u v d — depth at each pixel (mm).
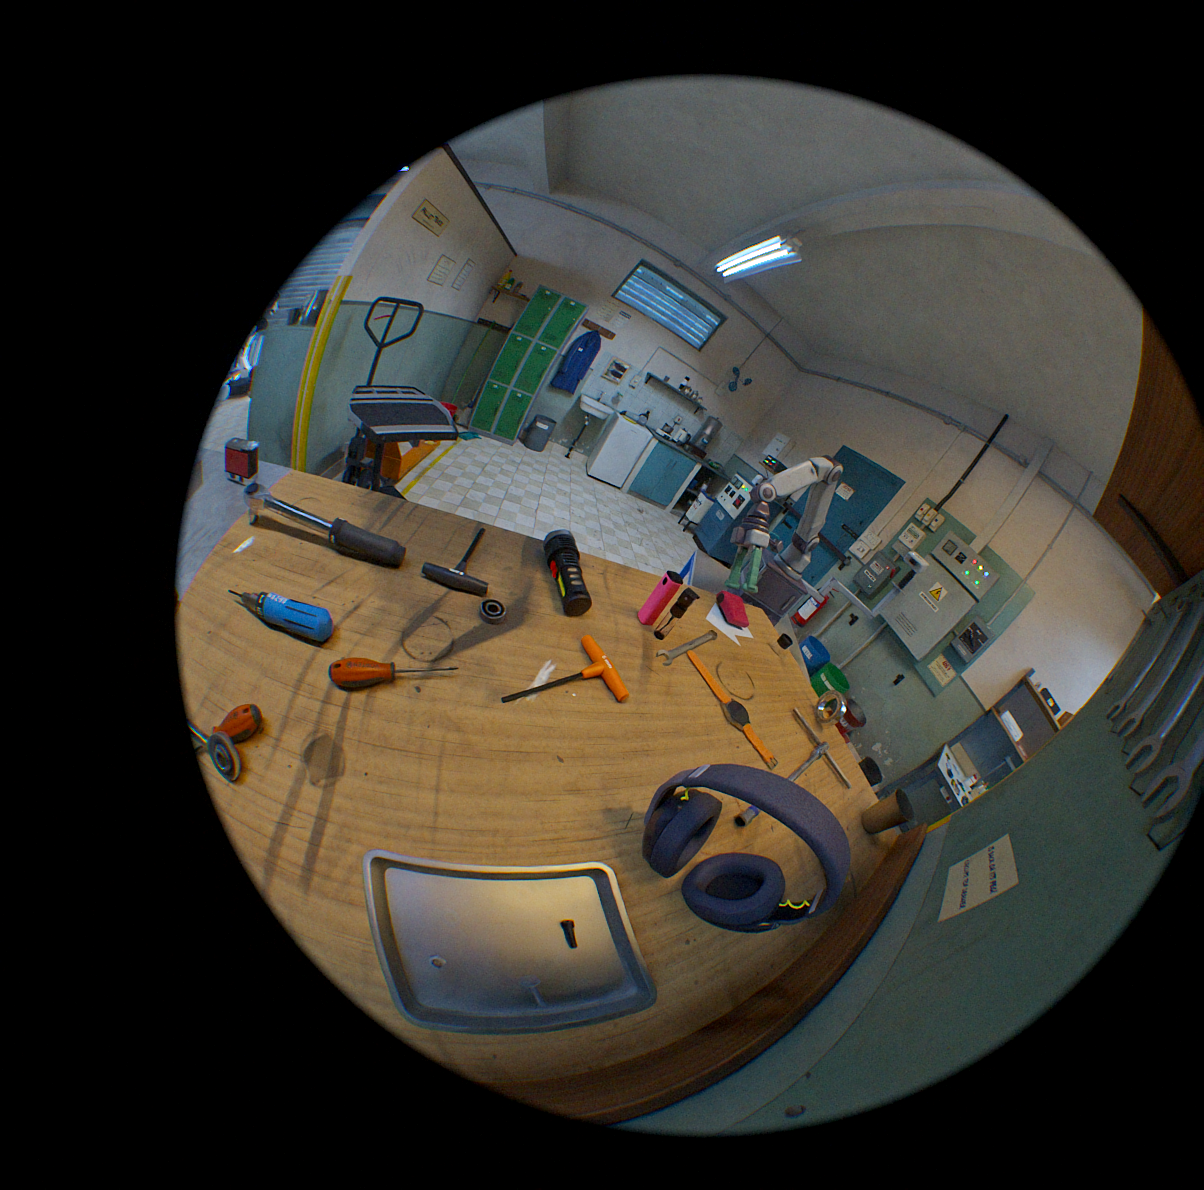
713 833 288
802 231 930
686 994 115
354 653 160
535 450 2990
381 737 143
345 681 131
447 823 142
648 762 318
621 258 1822
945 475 2015
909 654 2069
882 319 1716
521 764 228
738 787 176
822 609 2817
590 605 418
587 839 211
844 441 2910
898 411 2405
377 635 192
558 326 1994
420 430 708
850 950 152
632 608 518
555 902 146
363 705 144
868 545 2516
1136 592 567
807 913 150
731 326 2884
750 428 4131
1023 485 1404
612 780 275
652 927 168
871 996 76
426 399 848
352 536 190
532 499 2244
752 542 637
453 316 1251
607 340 2595
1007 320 644
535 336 1974
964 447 1859
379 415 574
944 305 999
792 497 3362
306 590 131
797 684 680
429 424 775
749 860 225
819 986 110
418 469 1499
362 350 496
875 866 351
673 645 513
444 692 219
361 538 200
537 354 2129
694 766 351
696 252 1970
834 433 3027
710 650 569
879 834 424
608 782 271
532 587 401
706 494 3710
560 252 1505
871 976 106
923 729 1855
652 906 187
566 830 207
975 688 1618
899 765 1912
